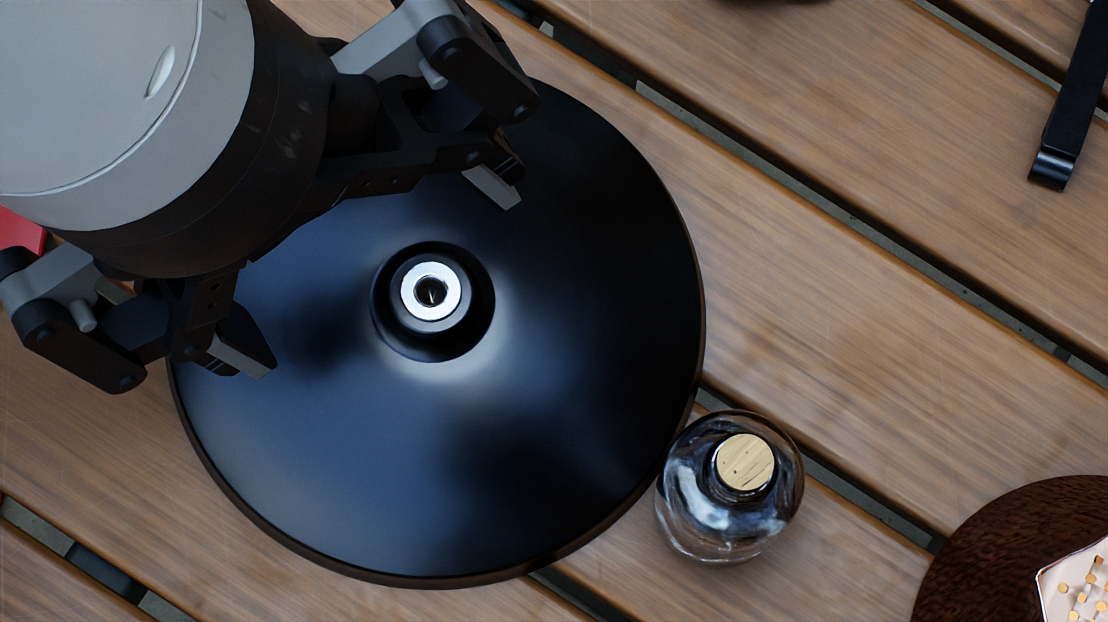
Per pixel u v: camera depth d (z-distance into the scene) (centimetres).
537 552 83.3
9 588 84.2
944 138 87.1
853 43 87.6
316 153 66.3
